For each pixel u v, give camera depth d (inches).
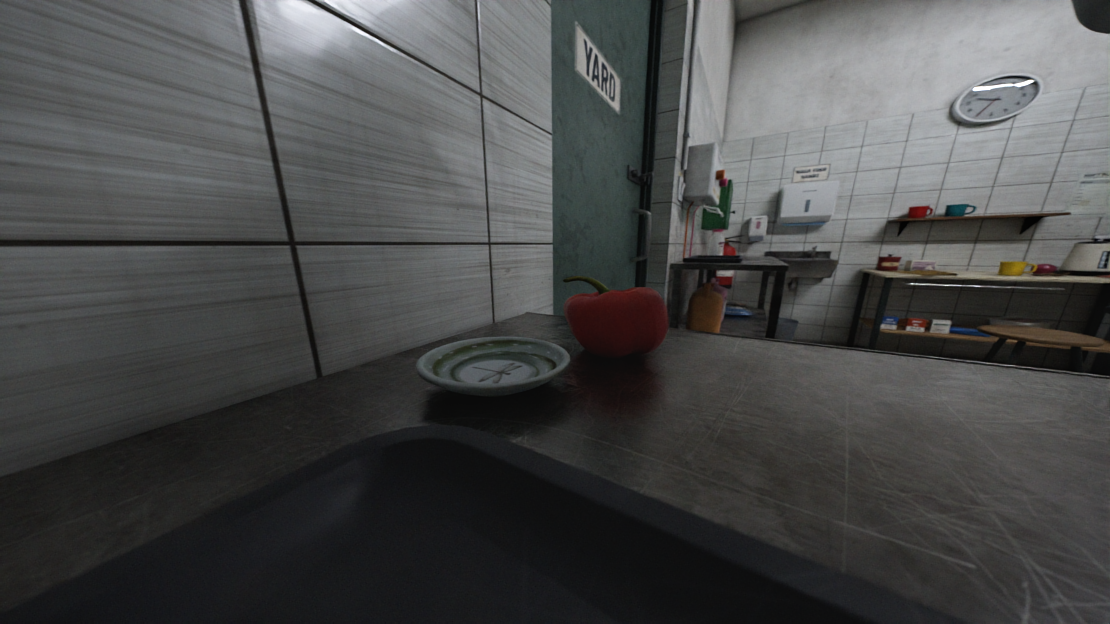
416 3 10.69
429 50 11.29
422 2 10.86
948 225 79.61
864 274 87.76
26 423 5.60
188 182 6.87
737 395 7.62
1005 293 77.42
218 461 5.47
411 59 10.77
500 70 14.37
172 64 6.49
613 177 38.89
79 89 5.65
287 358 8.78
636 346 9.56
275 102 7.92
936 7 73.32
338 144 9.21
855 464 5.20
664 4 42.77
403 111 10.75
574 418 6.69
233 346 7.80
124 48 5.99
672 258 53.48
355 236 9.92
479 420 6.66
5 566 3.68
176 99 6.59
